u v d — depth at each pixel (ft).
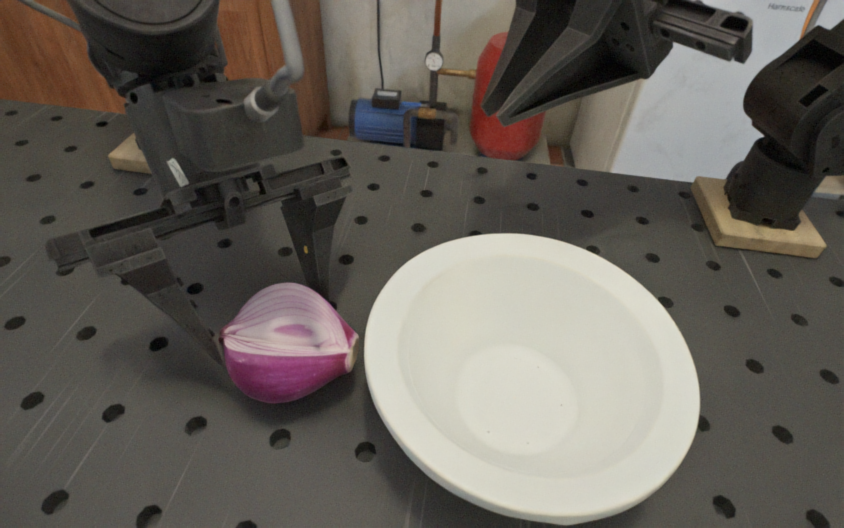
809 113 1.144
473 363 1.053
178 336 1.099
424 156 1.693
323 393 1.019
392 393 0.784
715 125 4.605
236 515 0.842
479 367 1.048
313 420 0.975
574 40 0.813
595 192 1.598
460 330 1.042
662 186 1.646
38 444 0.909
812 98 1.166
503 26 6.042
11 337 1.072
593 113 5.875
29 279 1.193
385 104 5.786
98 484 0.865
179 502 0.852
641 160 4.923
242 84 0.731
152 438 0.930
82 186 1.481
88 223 1.349
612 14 0.769
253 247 1.319
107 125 1.716
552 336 1.057
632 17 0.766
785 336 1.204
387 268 1.292
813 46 1.212
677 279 1.327
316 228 0.994
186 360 1.056
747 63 4.198
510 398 0.998
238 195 0.872
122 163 1.507
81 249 0.799
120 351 1.063
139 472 0.884
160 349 1.118
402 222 1.431
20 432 0.923
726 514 0.925
